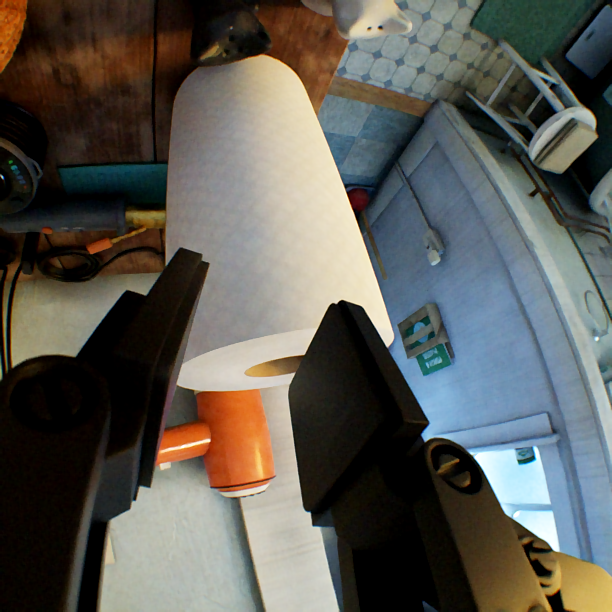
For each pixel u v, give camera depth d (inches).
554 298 32.60
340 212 6.63
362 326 2.58
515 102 47.59
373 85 42.78
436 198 51.49
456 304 49.46
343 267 5.79
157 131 10.23
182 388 17.30
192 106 7.62
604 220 55.75
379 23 4.91
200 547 13.87
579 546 26.74
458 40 36.13
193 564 13.34
